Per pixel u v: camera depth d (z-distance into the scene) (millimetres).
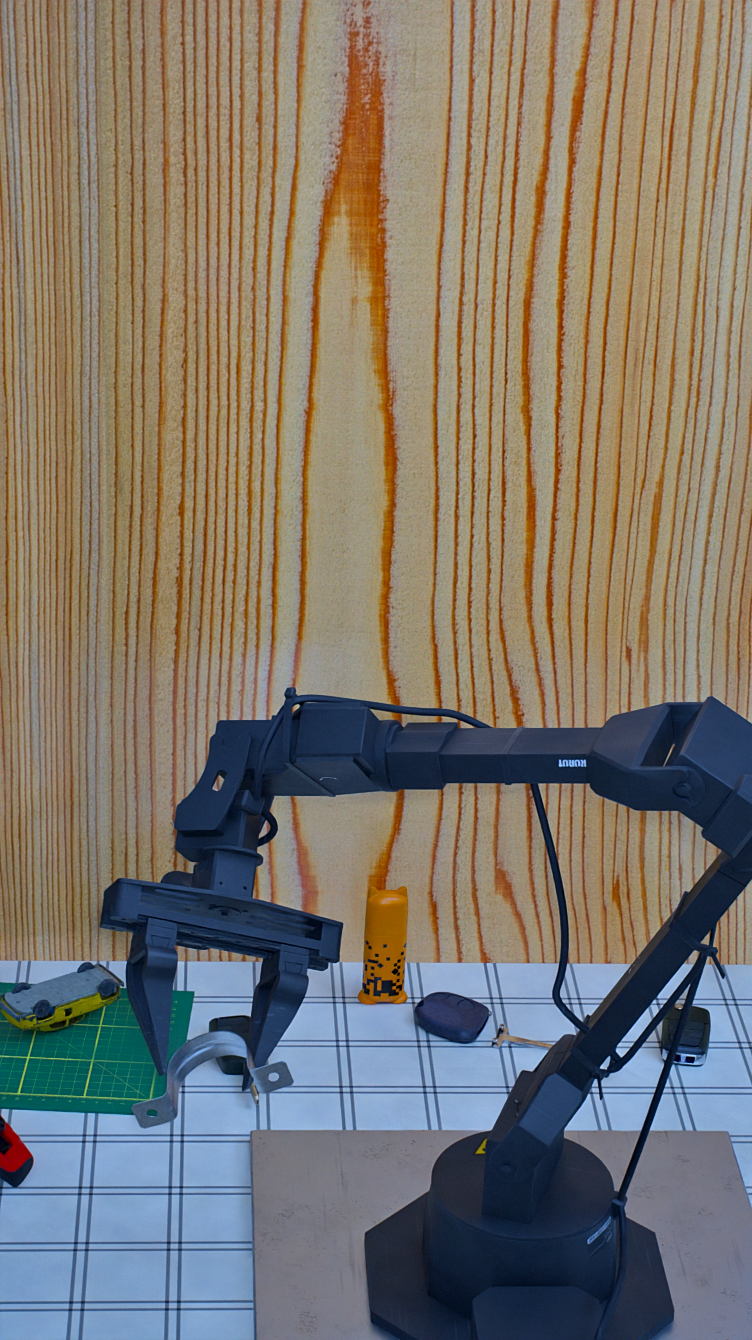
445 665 2076
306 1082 2020
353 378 1972
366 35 1866
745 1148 1965
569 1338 1656
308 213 1917
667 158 1916
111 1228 1844
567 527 2033
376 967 2109
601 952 2196
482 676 2082
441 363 1971
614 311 1962
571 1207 1734
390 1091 2014
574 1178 1764
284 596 2044
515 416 1992
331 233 1925
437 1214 1739
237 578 2035
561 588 2054
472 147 1904
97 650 2054
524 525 2030
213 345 1955
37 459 1985
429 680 2081
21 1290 1779
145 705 2076
